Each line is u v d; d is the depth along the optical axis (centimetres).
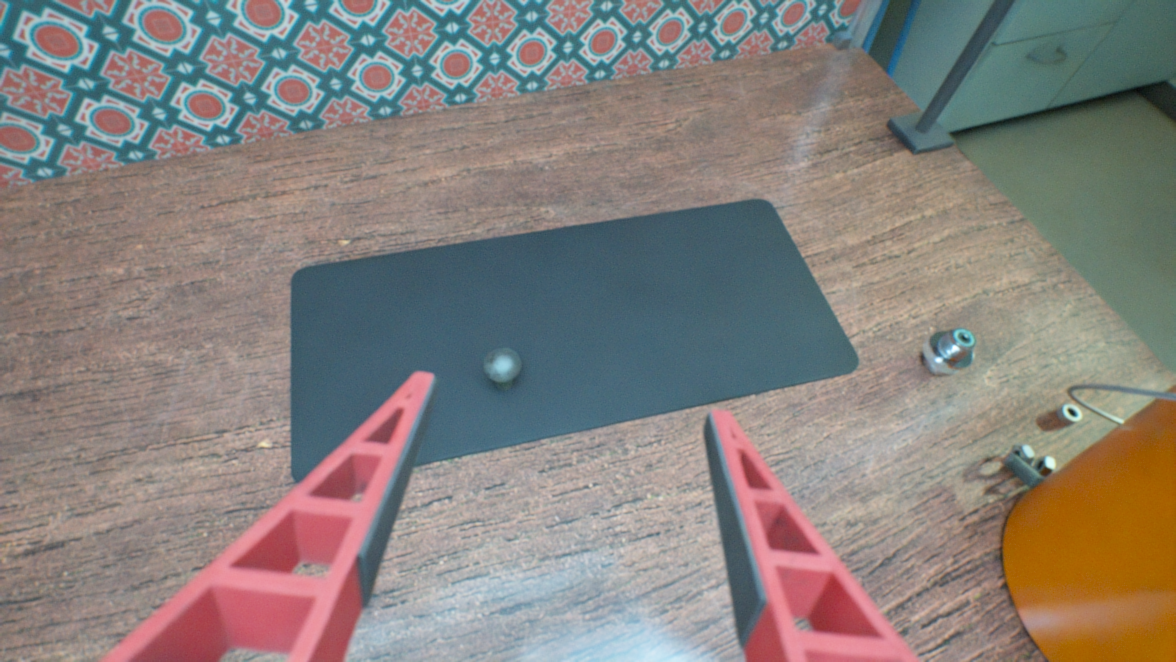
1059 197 179.3
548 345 56.1
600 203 66.8
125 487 47.3
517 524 47.6
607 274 61.0
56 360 52.9
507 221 64.6
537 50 72.0
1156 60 186.2
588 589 45.3
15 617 41.9
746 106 77.5
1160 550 33.0
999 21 62.4
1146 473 34.6
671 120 75.1
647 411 53.0
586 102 76.1
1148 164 190.4
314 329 55.6
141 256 59.5
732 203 67.4
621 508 48.7
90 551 44.6
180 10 55.8
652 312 58.8
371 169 67.7
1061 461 53.0
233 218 62.8
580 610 44.5
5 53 53.6
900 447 52.9
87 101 59.4
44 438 49.1
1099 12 155.3
